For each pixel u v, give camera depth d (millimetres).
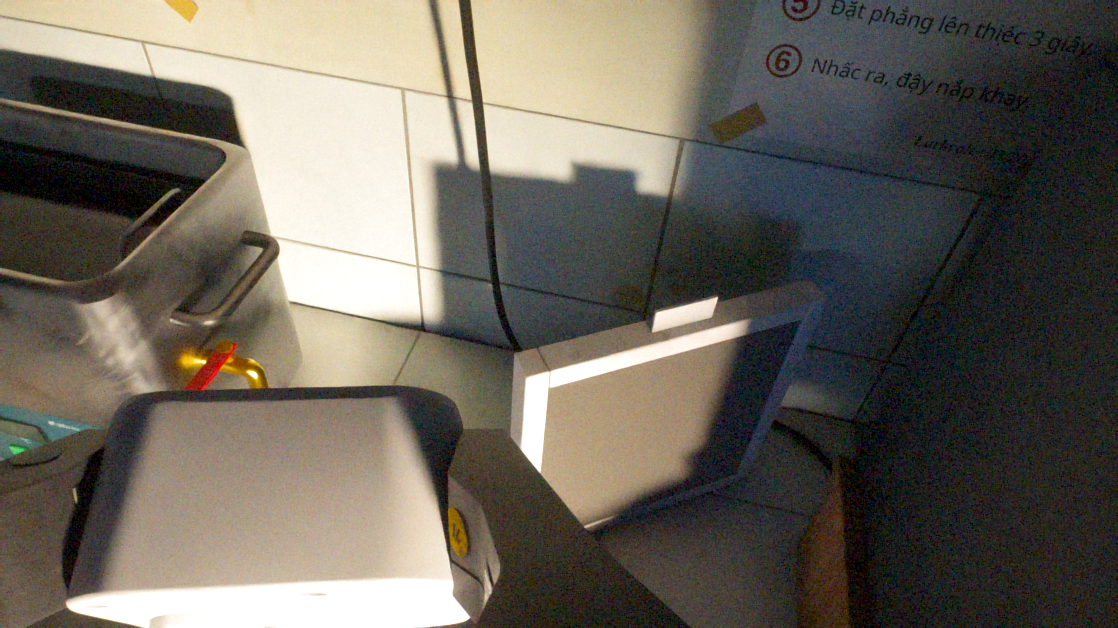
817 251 530
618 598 94
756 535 551
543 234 572
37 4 528
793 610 511
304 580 124
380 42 492
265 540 127
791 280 552
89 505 135
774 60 443
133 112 575
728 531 551
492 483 125
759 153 488
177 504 128
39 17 535
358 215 599
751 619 504
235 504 129
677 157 503
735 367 462
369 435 137
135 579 122
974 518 304
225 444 134
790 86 452
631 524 549
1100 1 386
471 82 392
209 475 131
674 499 557
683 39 448
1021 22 401
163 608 133
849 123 460
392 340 663
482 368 648
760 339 450
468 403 619
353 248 626
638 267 575
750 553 540
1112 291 245
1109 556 221
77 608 127
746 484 583
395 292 653
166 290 419
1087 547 231
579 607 92
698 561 532
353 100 525
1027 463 274
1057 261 282
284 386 590
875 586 392
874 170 480
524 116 505
